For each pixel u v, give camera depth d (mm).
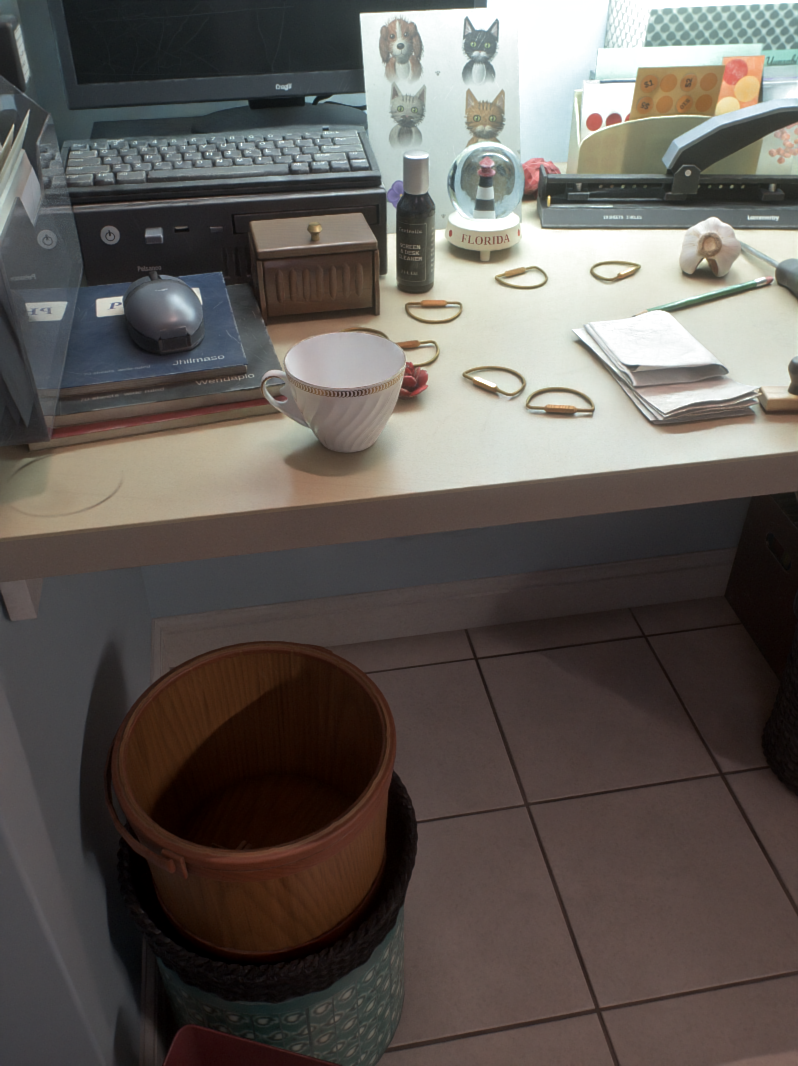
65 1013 816
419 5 990
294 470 694
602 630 1731
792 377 741
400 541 1602
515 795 1449
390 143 1028
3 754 675
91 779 966
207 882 854
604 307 908
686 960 1245
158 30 952
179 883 879
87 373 752
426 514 685
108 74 963
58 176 895
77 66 954
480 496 684
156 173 894
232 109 1088
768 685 1624
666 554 1731
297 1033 996
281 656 1025
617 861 1360
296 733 1089
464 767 1491
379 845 960
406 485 679
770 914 1295
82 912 860
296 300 872
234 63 982
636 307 908
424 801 1441
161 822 1020
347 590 1647
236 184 892
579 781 1469
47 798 783
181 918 943
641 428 737
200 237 903
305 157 925
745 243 1033
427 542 1614
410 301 921
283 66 992
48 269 783
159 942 920
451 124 1033
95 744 1007
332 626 1673
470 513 692
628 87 1073
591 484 696
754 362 820
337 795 1109
